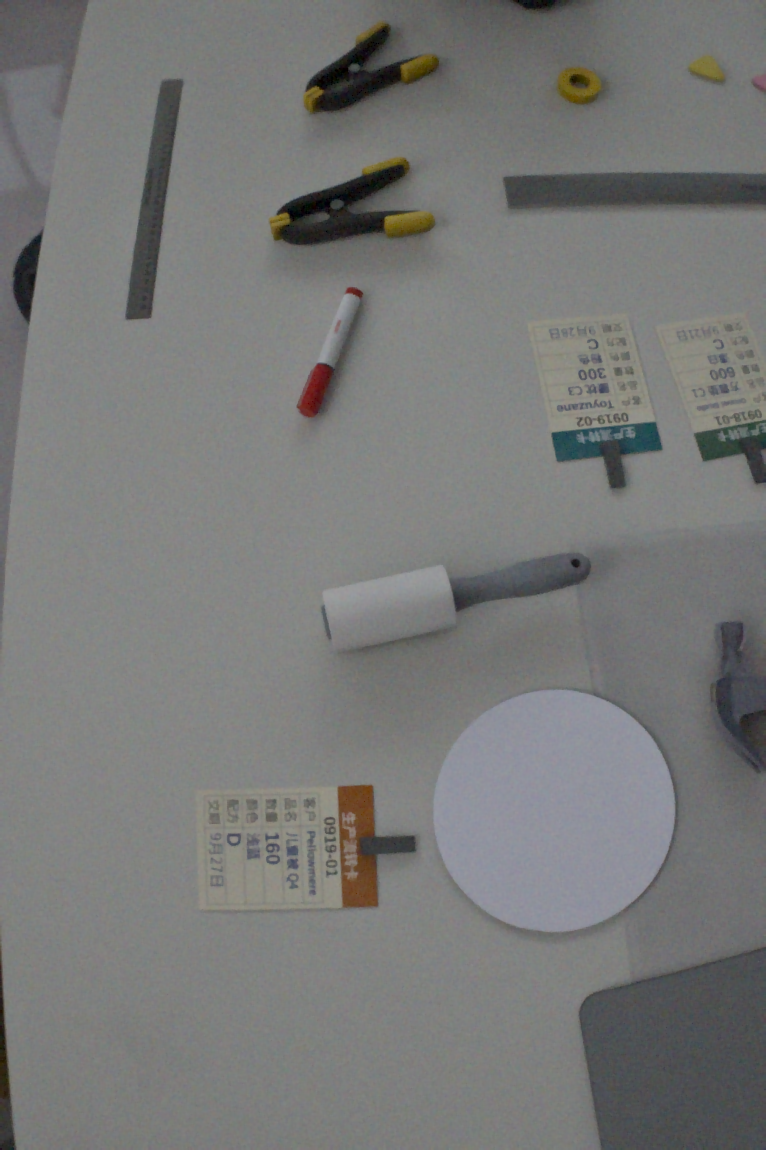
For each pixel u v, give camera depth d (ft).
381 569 2.811
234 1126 2.379
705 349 2.996
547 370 2.976
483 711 2.695
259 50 3.392
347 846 2.594
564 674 2.720
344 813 2.619
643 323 3.027
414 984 2.491
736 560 2.800
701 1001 2.429
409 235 3.126
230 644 2.756
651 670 2.714
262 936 2.531
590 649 2.732
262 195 3.183
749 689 2.619
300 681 2.725
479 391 2.962
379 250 3.111
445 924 2.536
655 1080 2.373
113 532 2.853
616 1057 2.394
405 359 2.996
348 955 2.515
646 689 2.700
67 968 2.503
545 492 2.870
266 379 2.983
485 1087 2.405
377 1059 2.433
